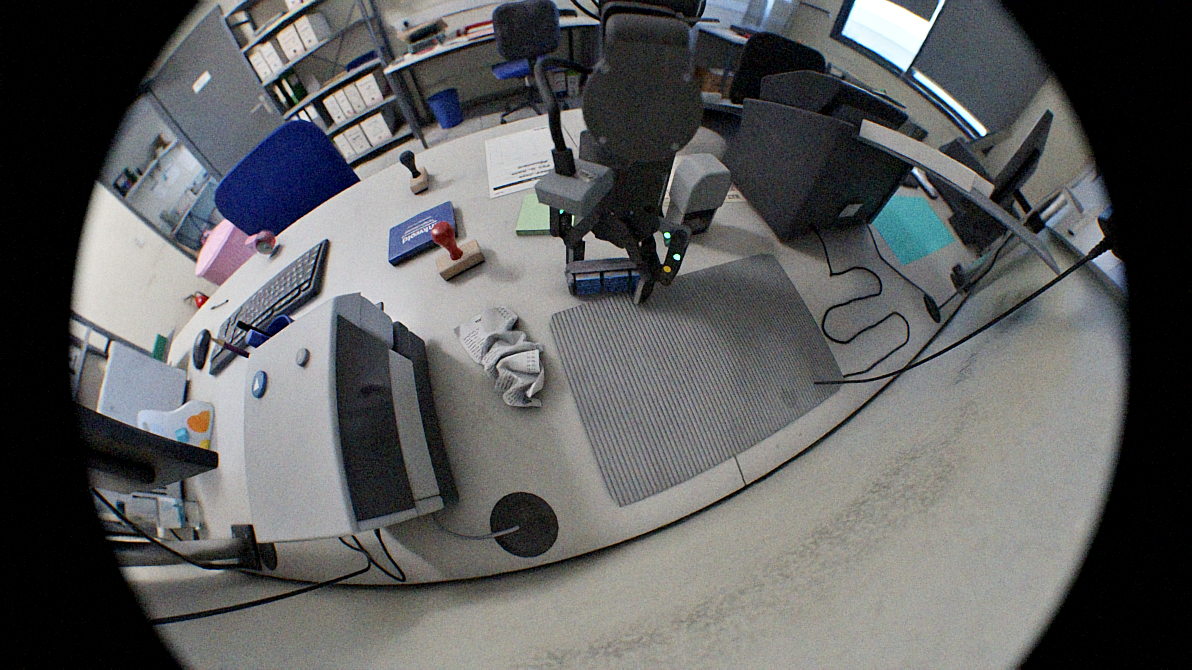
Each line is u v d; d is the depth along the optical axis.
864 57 1.077
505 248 0.341
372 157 1.713
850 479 0.151
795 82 0.213
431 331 0.299
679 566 0.159
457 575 0.205
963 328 0.237
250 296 0.328
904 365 0.288
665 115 0.104
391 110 1.563
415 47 1.015
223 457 0.206
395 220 0.370
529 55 1.175
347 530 0.095
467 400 0.272
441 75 1.530
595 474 0.249
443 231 0.262
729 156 0.367
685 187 0.272
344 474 0.110
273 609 0.087
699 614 0.099
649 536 0.240
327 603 0.137
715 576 0.129
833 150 0.204
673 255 0.227
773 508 0.182
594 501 0.240
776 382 0.278
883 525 0.084
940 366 0.204
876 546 0.075
